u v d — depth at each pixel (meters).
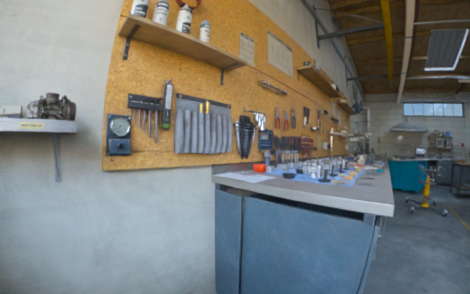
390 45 1.908
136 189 0.756
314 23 2.300
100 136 0.634
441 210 2.213
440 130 4.651
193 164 0.937
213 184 1.086
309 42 2.116
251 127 1.227
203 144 0.931
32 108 0.357
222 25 1.016
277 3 1.545
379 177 1.025
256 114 1.185
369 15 3.089
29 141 0.432
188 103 0.891
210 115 0.986
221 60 0.925
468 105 3.837
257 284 0.875
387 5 1.245
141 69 0.704
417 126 4.937
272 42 1.415
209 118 0.960
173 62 0.813
